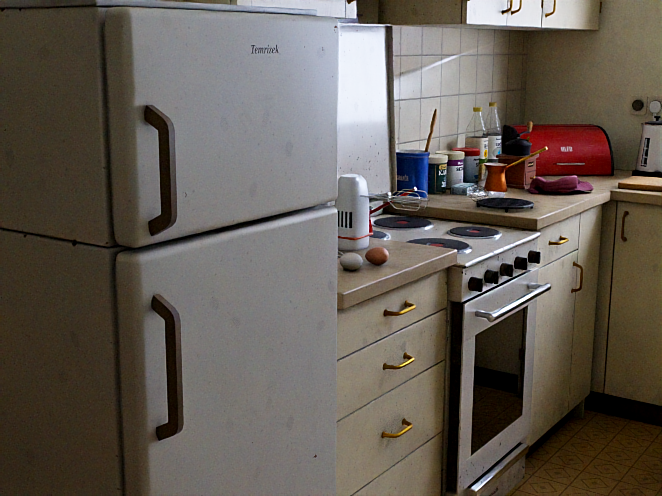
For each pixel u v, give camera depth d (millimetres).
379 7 3007
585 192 3269
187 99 1434
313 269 1775
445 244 2552
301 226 1725
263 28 1564
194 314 1508
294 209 1707
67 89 1406
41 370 1563
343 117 2757
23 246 1533
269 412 1714
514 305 2500
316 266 1782
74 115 1407
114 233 1406
